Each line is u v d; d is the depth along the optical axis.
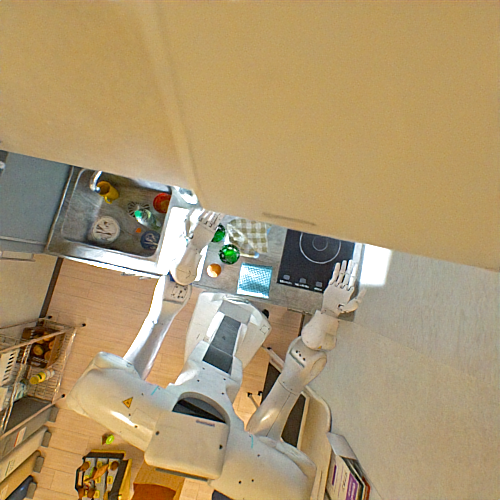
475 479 0.450
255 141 0.135
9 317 1.587
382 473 0.684
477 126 0.102
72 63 0.180
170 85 0.114
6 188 0.878
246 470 0.413
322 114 0.112
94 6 0.132
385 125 0.110
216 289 1.053
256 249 1.050
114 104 0.220
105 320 1.873
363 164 0.134
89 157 0.378
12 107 0.269
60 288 1.903
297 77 0.099
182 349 1.846
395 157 0.125
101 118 0.250
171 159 0.316
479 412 0.469
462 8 0.071
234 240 1.049
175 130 0.140
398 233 0.197
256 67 0.099
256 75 0.101
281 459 0.450
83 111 0.244
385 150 0.122
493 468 0.426
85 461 1.693
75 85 0.205
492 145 0.108
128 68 0.172
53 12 0.141
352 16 0.078
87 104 0.230
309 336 0.683
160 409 0.437
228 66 0.100
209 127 0.133
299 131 0.123
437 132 0.108
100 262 1.072
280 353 1.839
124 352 1.845
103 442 1.729
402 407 0.665
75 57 0.173
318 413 1.193
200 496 1.730
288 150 0.136
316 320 0.692
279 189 0.172
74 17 0.142
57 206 1.116
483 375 0.471
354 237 0.242
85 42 0.158
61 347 1.725
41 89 0.222
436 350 0.590
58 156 0.406
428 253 0.241
